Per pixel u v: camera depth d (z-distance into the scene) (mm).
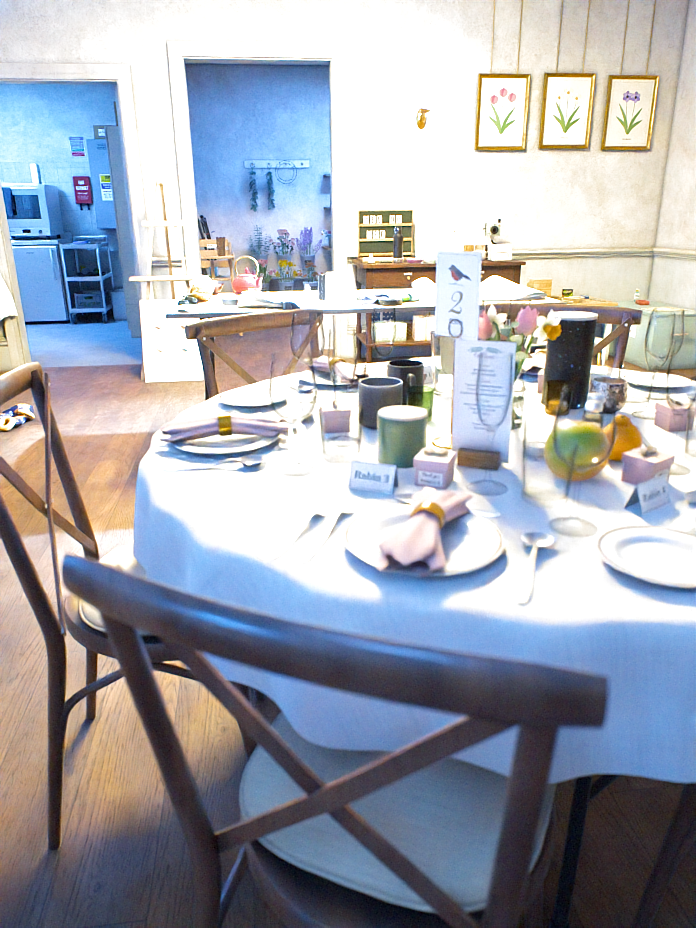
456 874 764
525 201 5589
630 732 784
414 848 794
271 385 1759
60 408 4439
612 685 764
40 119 7630
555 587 811
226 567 914
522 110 5331
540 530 955
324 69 7815
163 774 735
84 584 613
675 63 5373
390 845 679
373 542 912
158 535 1059
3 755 1605
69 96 7590
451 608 776
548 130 5405
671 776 777
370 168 5354
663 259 5741
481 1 5056
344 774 899
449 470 1098
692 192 5320
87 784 1521
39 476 3299
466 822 826
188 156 5150
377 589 811
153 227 4965
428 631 782
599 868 1314
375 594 803
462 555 878
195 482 1137
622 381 1485
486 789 873
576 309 2152
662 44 5313
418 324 5282
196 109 7791
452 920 695
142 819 1432
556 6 5130
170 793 749
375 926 745
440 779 890
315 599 820
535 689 463
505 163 5468
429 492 973
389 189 5425
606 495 1066
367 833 675
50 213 7508
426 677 481
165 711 706
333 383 1702
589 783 1110
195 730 1675
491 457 1167
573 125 5416
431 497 954
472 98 5274
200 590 940
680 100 5403
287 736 967
